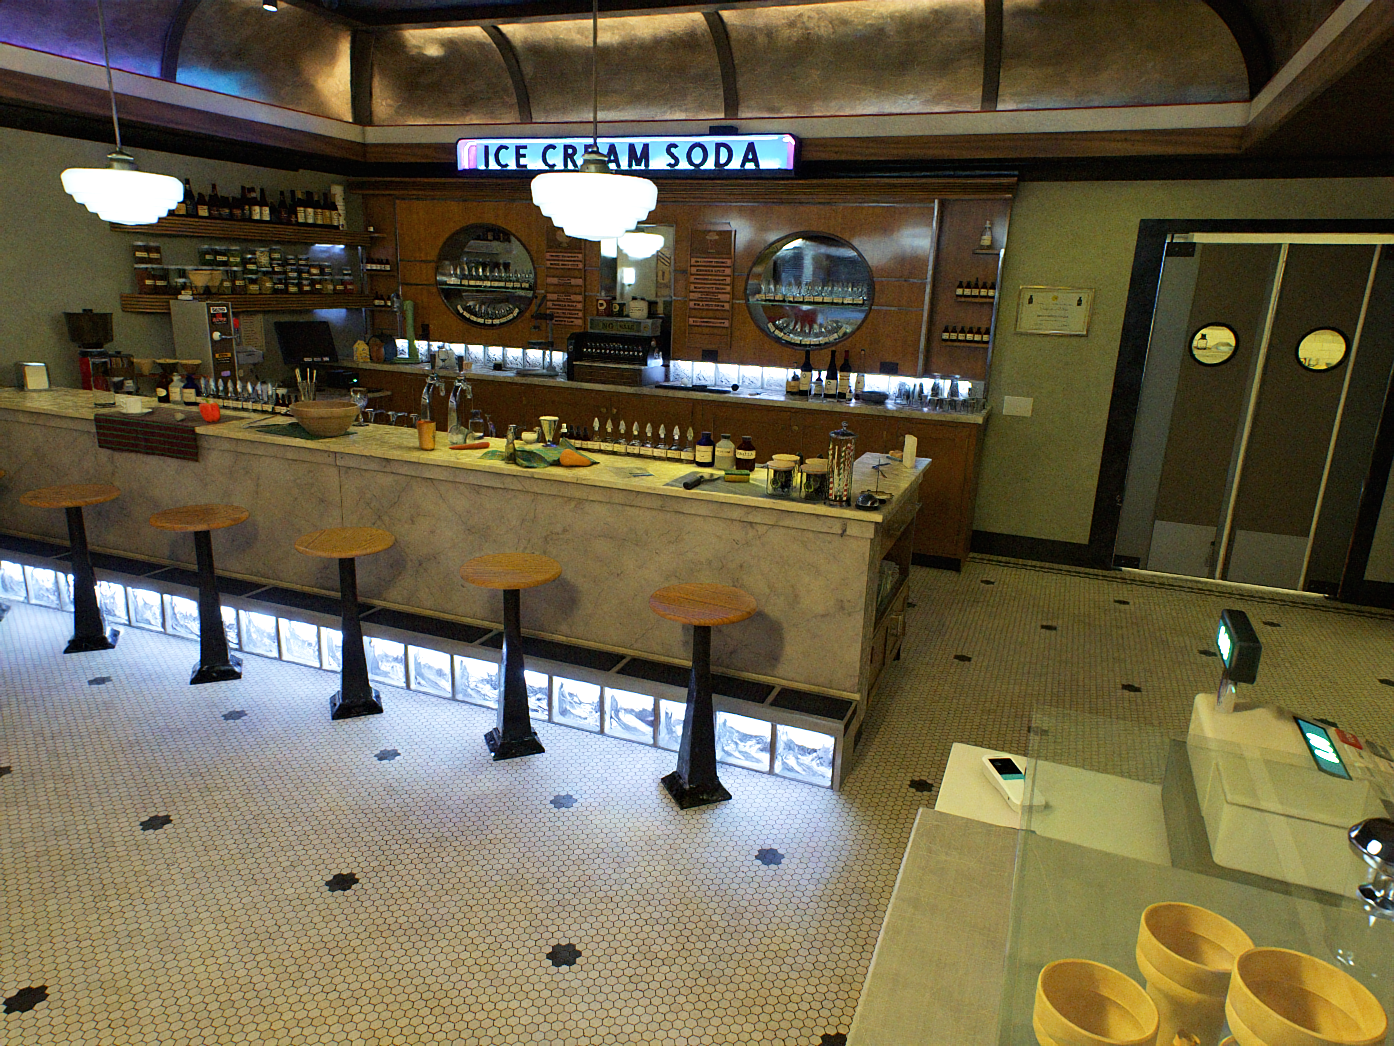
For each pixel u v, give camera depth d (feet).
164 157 18.874
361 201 23.668
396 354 23.340
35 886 8.591
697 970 7.791
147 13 16.636
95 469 14.897
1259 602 17.463
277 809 9.841
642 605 11.721
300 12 18.532
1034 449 19.009
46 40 15.540
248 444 13.517
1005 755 5.114
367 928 8.152
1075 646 15.010
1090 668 14.178
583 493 11.614
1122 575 18.761
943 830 2.419
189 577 14.224
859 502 10.329
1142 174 17.151
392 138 21.658
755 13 17.061
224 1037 7.010
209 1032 7.052
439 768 10.718
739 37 17.743
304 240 21.348
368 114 21.896
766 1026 7.251
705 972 7.773
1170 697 13.296
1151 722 12.515
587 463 12.029
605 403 20.440
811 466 10.718
